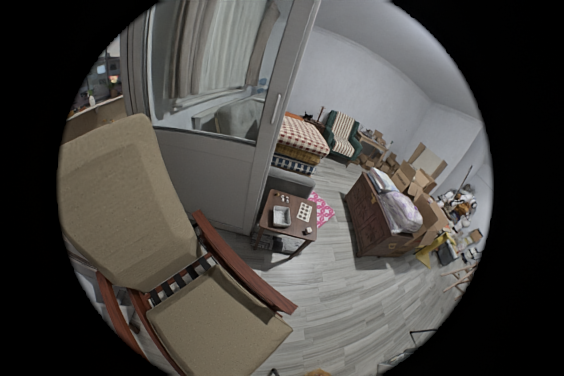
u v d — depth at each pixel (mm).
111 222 230
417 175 1310
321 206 1654
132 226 293
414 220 795
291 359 459
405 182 1240
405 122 2318
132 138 247
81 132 638
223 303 459
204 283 518
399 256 1255
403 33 569
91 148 152
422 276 1039
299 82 2348
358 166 2972
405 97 1929
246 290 572
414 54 786
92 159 158
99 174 186
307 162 1043
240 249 1069
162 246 394
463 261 1274
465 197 727
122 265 254
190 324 335
